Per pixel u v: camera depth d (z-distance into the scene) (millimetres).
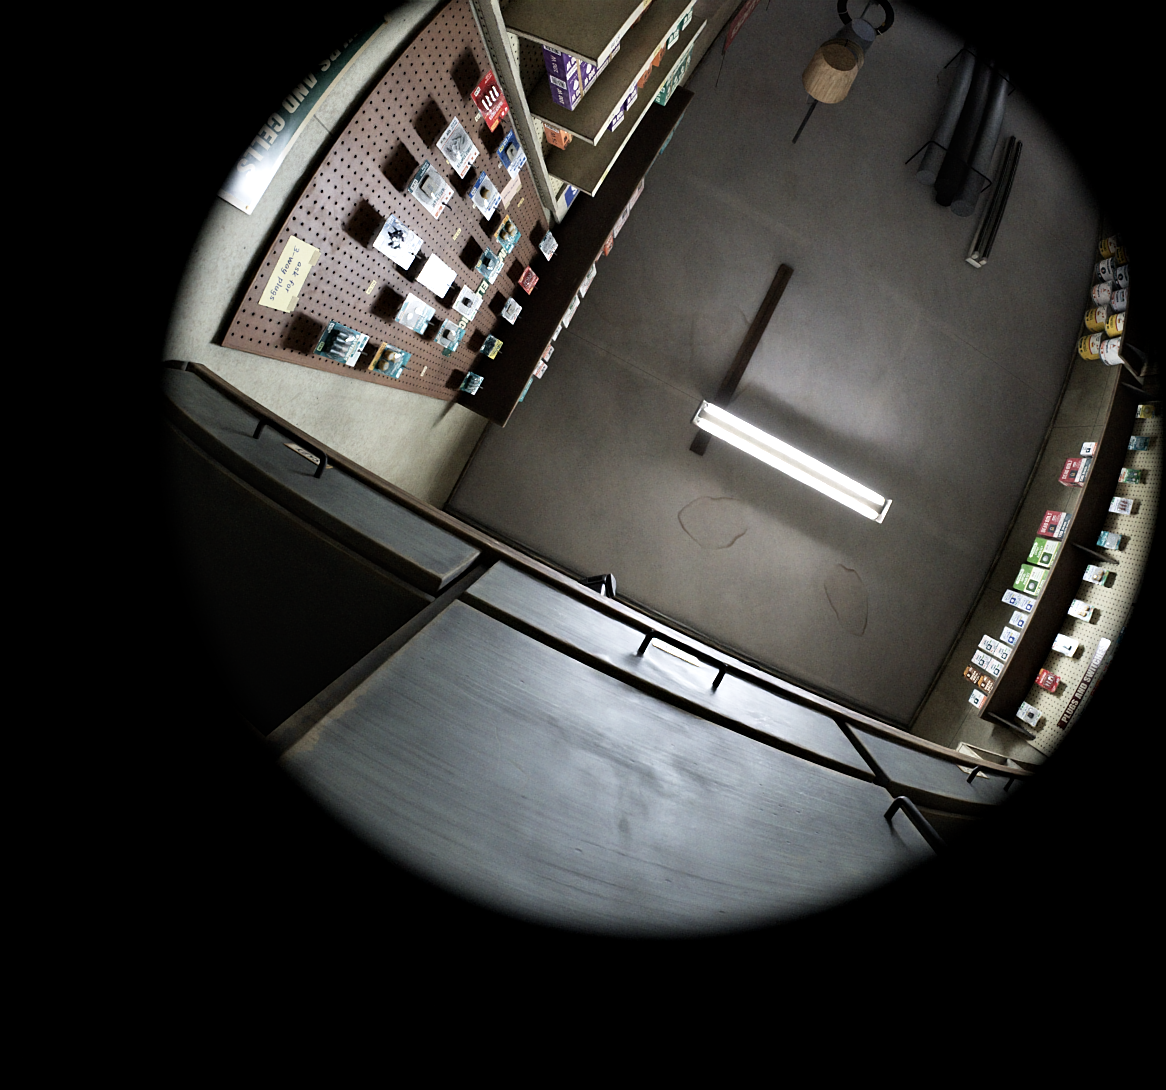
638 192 2204
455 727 305
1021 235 2817
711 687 599
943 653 2727
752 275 2679
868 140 2749
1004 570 2646
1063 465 2560
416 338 1387
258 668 475
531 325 1986
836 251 2717
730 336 2664
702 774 395
